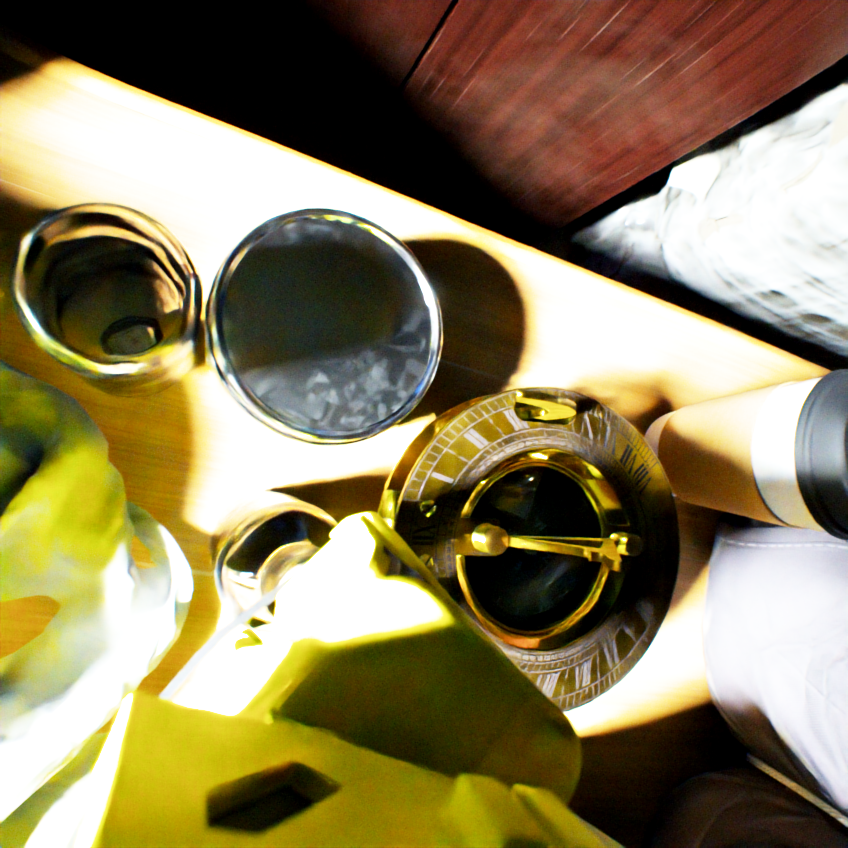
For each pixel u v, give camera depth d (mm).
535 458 256
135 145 223
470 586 226
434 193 756
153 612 215
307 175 248
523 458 254
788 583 282
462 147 649
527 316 285
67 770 205
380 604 75
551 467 243
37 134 212
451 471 214
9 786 176
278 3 499
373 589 76
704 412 269
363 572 84
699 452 261
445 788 64
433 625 78
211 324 183
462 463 216
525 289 285
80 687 196
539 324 287
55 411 202
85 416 202
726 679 293
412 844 52
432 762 78
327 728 73
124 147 222
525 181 688
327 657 73
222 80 618
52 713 194
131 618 209
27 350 207
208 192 233
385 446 255
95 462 201
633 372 307
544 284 289
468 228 278
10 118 209
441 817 58
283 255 194
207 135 234
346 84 585
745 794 279
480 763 80
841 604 267
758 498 236
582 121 567
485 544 206
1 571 200
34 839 197
